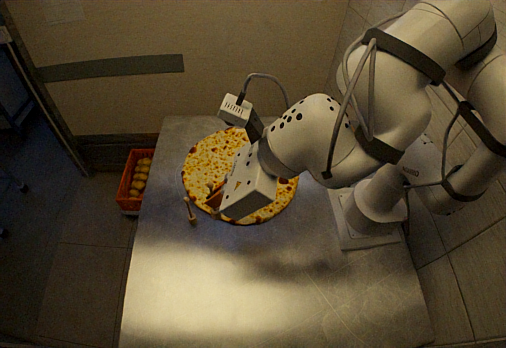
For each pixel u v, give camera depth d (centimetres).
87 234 142.5
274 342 43.7
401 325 45.7
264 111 139.0
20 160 174.0
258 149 33.9
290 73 119.7
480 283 36.3
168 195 63.2
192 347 42.0
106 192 163.2
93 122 135.5
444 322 43.6
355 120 93.8
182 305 47.0
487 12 16.6
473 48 20.0
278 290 50.5
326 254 56.1
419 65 20.6
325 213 63.0
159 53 106.3
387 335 44.5
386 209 51.3
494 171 24.0
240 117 28.5
